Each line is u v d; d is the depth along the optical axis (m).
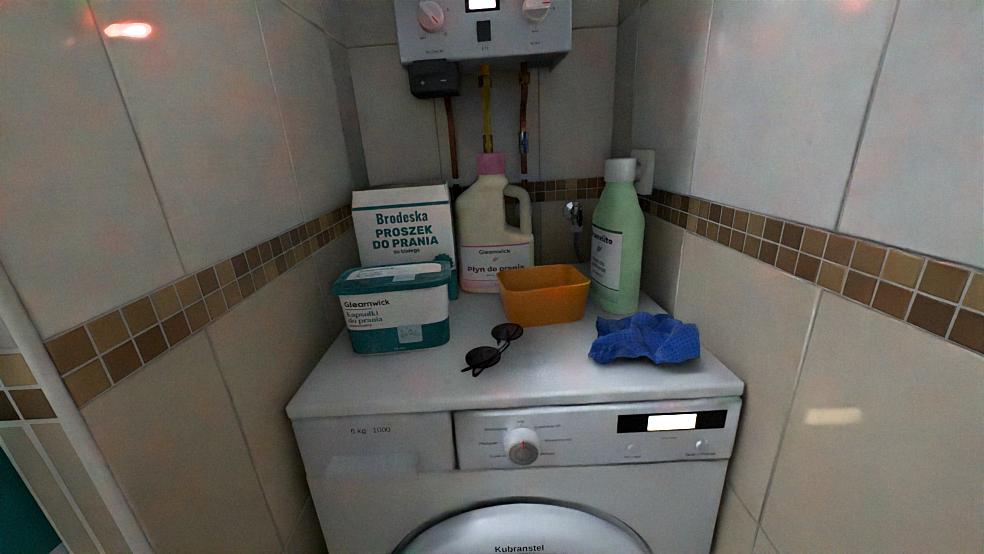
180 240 0.349
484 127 0.851
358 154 0.872
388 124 0.895
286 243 0.534
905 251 0.286
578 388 0.467
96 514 0.276
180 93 0.360
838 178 0.334
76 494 0.270
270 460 0.466
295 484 0.518
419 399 0.470
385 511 0.536
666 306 0.676
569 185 0.940
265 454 0.456
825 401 0.361
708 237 0.535
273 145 0.517
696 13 0.530
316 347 0.606
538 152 0.914
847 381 0.338
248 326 0.440
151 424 0.309
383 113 0.886
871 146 0.304
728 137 0.478
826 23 0.336
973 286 0.245
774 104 0.401
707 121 0.520
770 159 0.411
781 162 0.396
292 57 0.586
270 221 0.498
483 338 0.603
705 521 0.537
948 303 0.260
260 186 0.480
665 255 0.668
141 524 0.295
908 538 0.295
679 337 0.464
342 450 0.493
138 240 0.307
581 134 0.899
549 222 0.972
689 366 0.494
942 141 0.257
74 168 0.262
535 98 0.873
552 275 0.703
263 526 0.444
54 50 0.255
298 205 0.576
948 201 0.256
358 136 0.881
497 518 0.503
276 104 0.531
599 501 0.526
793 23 0.371
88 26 0.278
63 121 0.257
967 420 0.253
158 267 0.324
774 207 0.410
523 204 0.743
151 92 0.328
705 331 0.557
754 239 0.444
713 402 0.463
